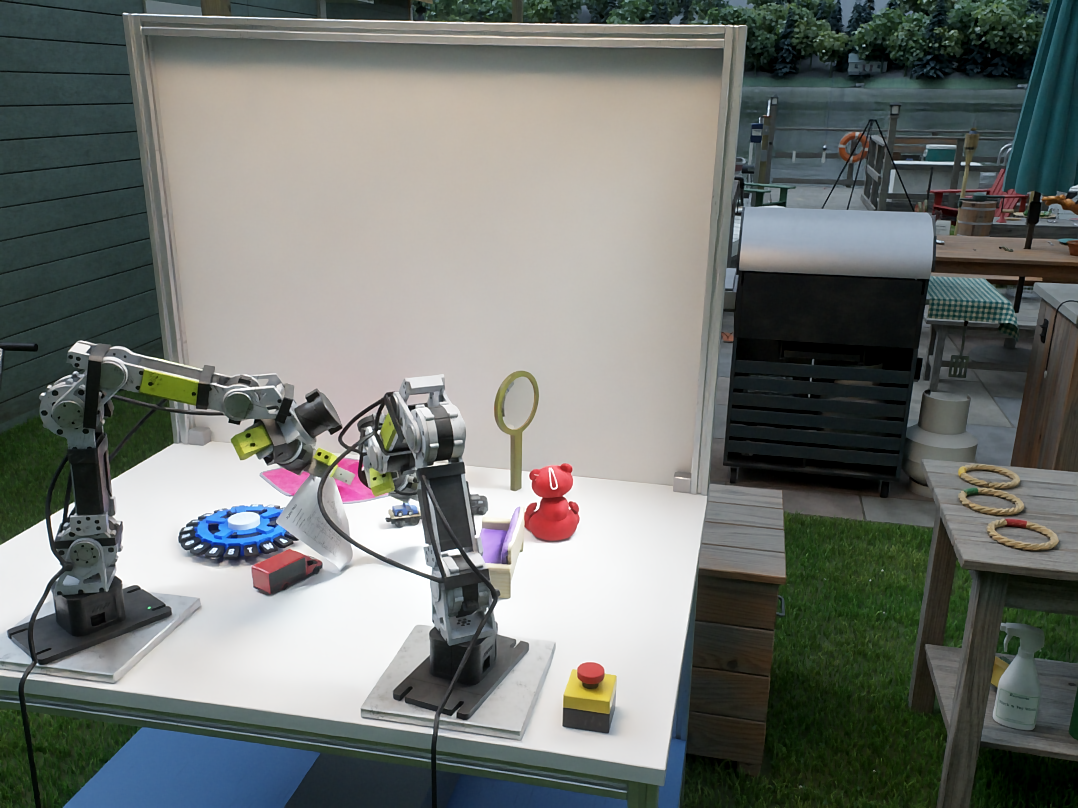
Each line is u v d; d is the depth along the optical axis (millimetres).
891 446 4396
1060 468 4104
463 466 1529
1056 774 2738
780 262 4245
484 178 2185
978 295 4292
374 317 2342
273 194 2298
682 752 2422
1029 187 6297
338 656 1615
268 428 1589
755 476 4731
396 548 1982
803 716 2919
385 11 15579
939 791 2542
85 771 2659
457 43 2071
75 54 5381
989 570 2244
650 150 2095
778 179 17907
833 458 4464
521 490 2272
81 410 1512
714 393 2189
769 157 17858
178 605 1729
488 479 2330
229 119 2264
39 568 1885
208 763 2357
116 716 1555
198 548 1913
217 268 2385
